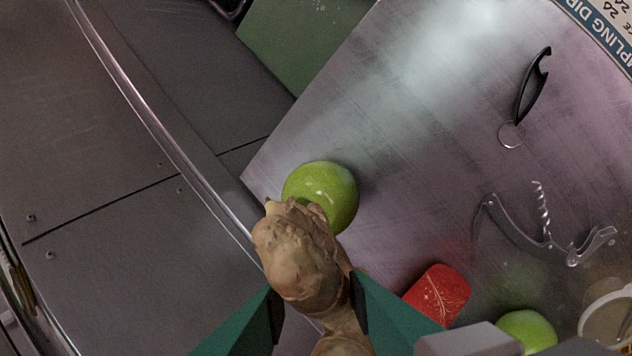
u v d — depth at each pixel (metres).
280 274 0.102
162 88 0.438
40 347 1.608
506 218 0.252
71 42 0.369
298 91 0.615
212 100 0.497
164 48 0.502
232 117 0.503
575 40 0.185
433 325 0.057
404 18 0.246
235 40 0.692
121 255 0.265
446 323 0.268
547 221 0.234
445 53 0.241
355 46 0.276
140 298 0.252
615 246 0.212
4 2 0.305
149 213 0.312
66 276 0.218
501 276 0.279
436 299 0.265
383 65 0.270
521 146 0.235
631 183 0.192
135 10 0.517
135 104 0.387
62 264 0.221
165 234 0.310
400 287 0.342
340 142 0.317
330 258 0.117
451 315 0.266
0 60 0.267
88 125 0.321
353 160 0.317
